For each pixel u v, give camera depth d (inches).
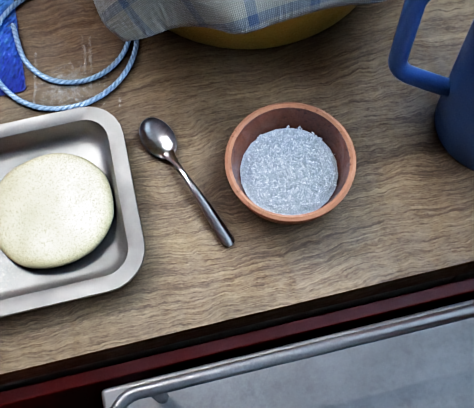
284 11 19.36
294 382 16.71
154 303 21.57
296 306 21.86
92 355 21.48
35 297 20.94
